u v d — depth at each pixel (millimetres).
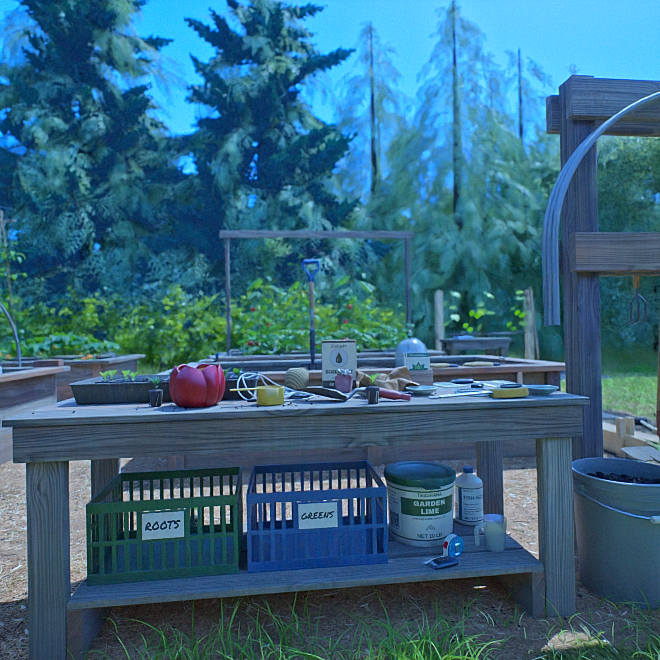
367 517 1669
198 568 1324
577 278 1760
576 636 1241
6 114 13506
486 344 5744
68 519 1235
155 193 12648
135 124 13477
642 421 3972
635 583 1386
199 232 11508
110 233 12820
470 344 5721
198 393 1268
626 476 1602
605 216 11125
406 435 1290
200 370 1400
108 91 14186
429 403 1294
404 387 1568
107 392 1402
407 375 1608
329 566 1363
